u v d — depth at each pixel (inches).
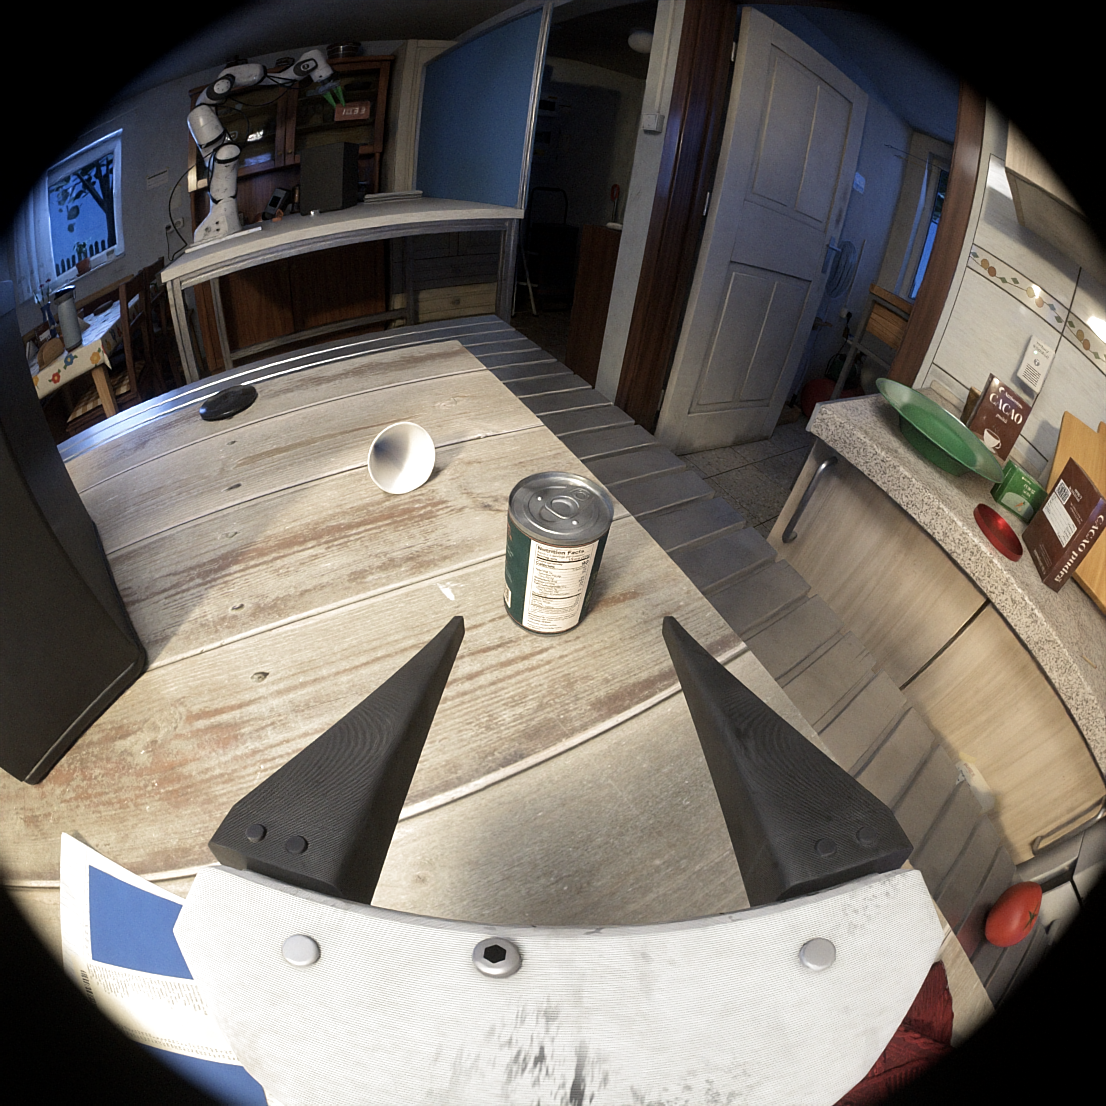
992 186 12.82
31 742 6.24
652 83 33.43
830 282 71.62
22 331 43.10
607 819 10.17
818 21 21.10
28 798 5.83
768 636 14.60
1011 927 4.75
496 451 19.92
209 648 11.74
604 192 113.40
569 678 12.87
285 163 59.64
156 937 5.30
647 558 16.42
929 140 42.92
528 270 117.46
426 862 8.94
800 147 38.56
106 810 7.20
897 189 58.41
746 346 63.55
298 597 13.59
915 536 16.57
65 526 7.99
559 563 11.37
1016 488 14.20
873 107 38.68
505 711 11.98
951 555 13.91
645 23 41.10
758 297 57.09
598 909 8.54
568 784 10.75
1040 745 10.85
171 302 32.80
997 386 16.25
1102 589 10.30
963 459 16.79
